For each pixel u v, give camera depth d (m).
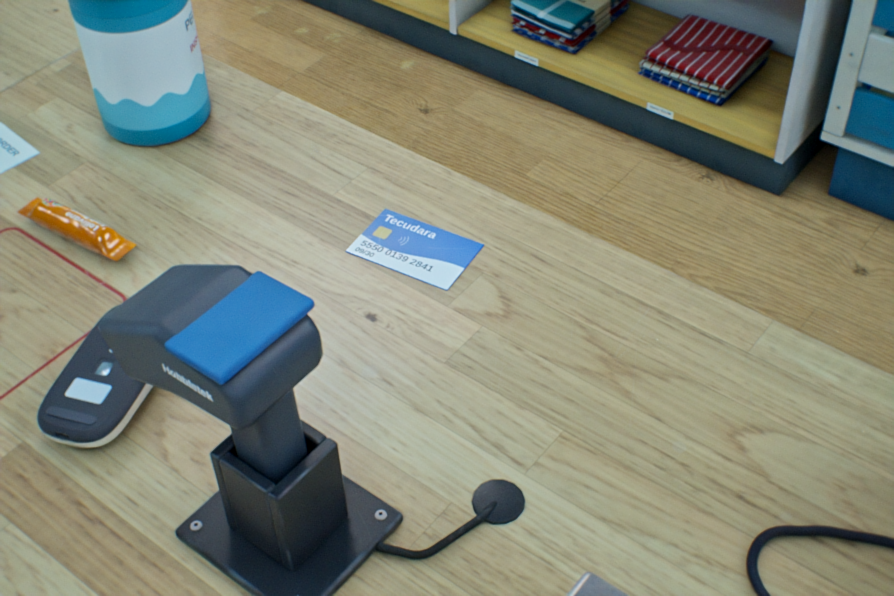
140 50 0.881
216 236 0.861
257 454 0.603
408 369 0.759
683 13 2.556
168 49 0.892
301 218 0.872
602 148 2.434
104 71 0.897
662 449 0.705
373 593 0.640
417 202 0.881
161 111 0.921
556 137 2.467
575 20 2.445
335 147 0.934
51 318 0.804
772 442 0.705
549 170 2.387
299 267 0.833
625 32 2.530
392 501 0.684
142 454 0.716
